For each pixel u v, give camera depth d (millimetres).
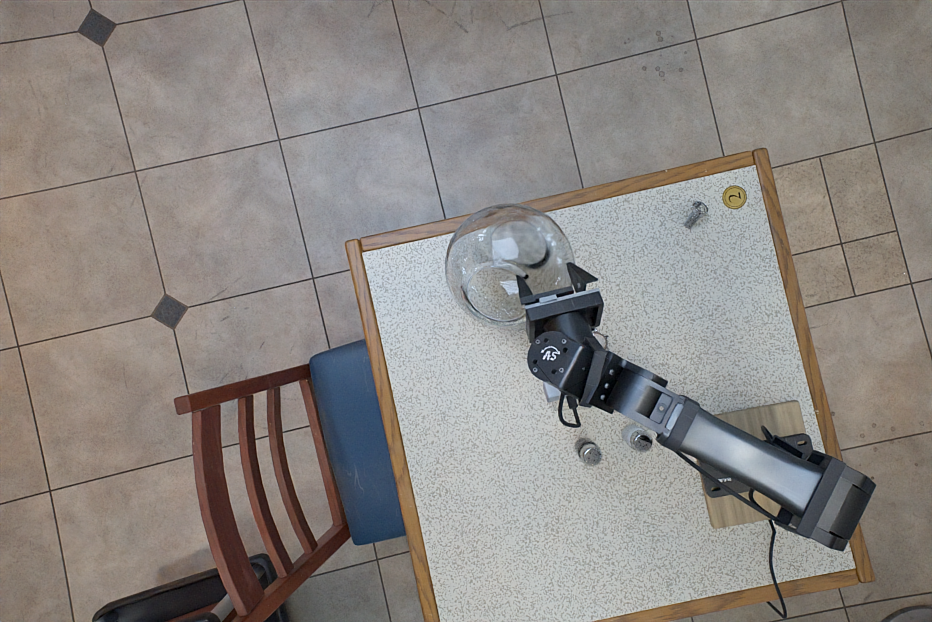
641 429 1193
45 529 1975
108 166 2001
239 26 2012
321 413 1514
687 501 1234
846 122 2007
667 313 1243
